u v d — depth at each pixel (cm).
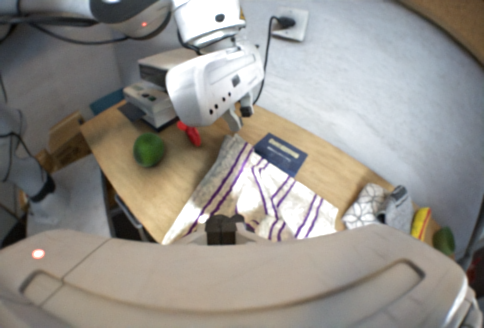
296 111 50.0
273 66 44.8
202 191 28.7
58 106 78.7
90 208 43.8
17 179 20.9
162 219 27.9
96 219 42.0
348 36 27.0
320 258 5.6
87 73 87.0
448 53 11.8
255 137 44.4
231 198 29.4
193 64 14.1
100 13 9.3
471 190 18.4
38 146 74.5
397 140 33.4
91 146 36.8
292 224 26.9
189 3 12.7
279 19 27.1
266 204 31.8
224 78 19.0
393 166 37.7
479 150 13.8
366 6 19.2
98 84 101.1
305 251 6.2
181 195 31.6
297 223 26.8
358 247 5.8
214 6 13.2
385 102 30.8
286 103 50.4
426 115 24.0
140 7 10.9
